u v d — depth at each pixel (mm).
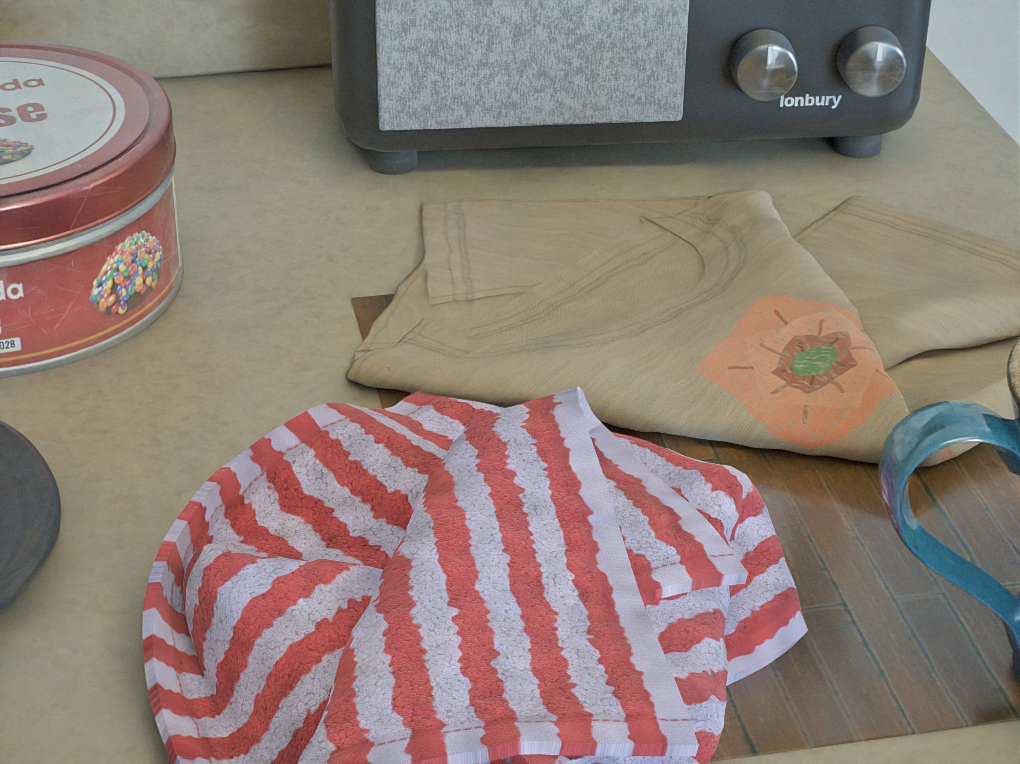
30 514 695
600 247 848
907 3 895
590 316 807
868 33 891
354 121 903
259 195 911
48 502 697
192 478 730
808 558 692
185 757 594
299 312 827
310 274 853
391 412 742
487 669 569
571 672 572
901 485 583
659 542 632
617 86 899
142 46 1001
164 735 601
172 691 617
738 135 924
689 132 920
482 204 896
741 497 674
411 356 777
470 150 950
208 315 824
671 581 617
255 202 905
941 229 885
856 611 669
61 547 696
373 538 690
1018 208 907
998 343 792
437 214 891
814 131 926
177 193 912
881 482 595
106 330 799
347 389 779
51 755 611
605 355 766
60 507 696
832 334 763
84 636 657
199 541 676
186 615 640
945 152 952
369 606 597
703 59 899
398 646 575
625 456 689
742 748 614
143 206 794
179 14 997
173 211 828
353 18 877
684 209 898
